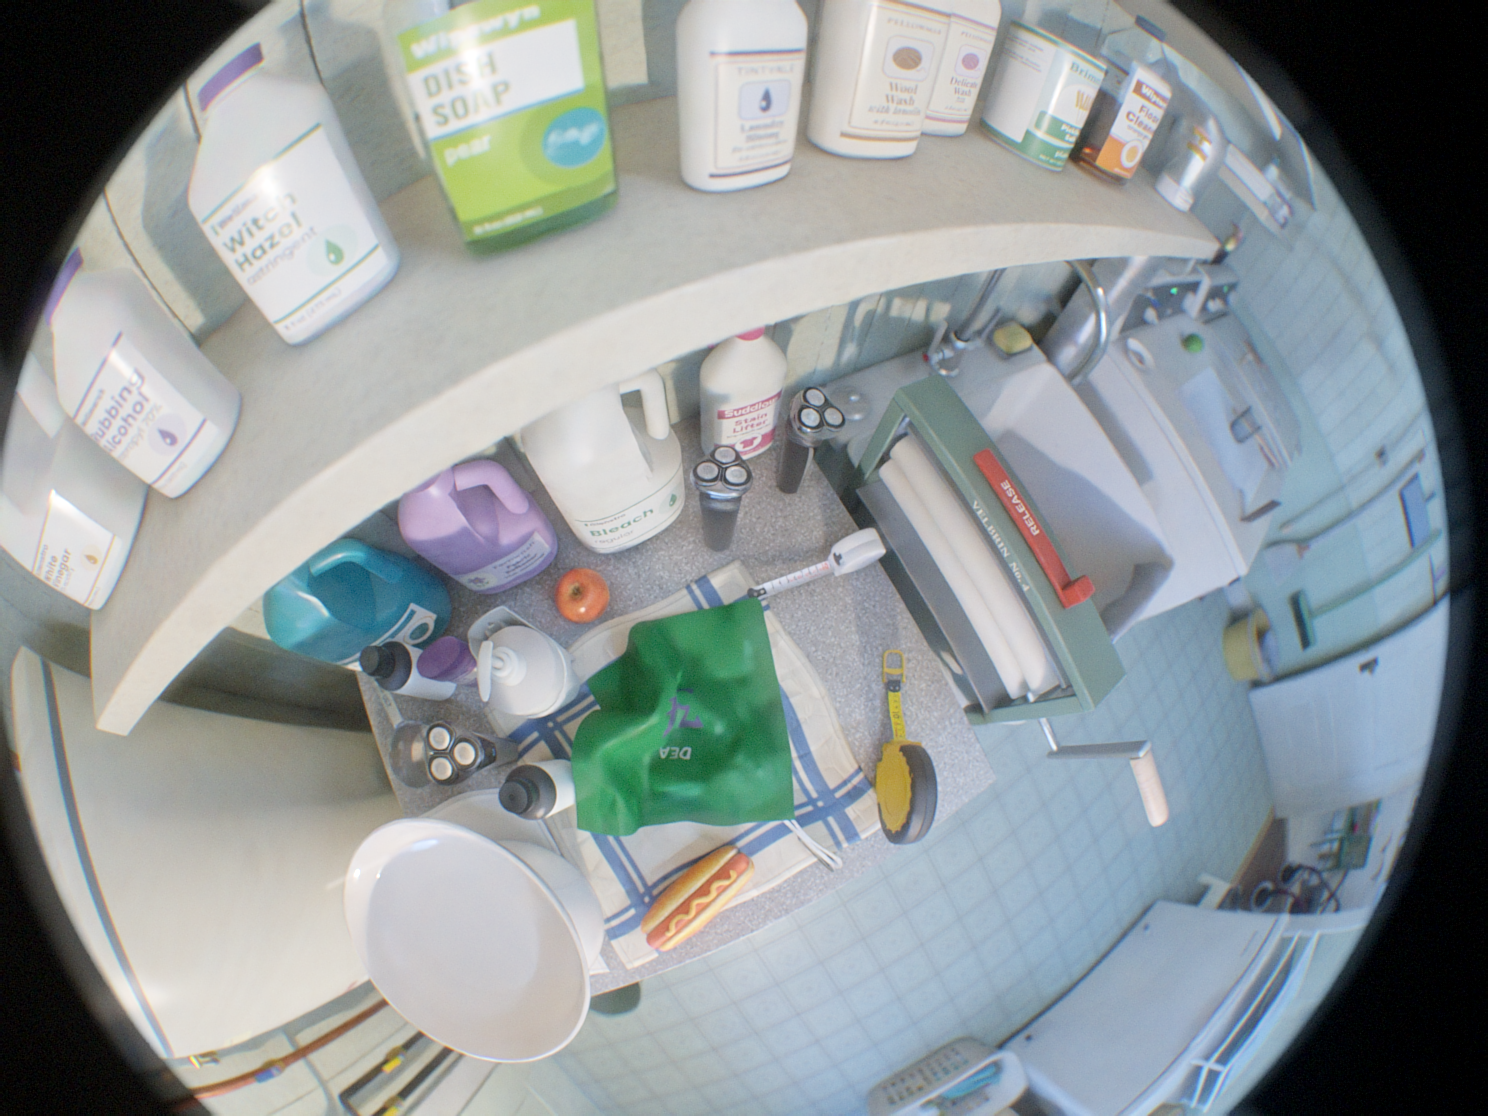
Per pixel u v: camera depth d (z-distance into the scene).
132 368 0.071
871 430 0.731
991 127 0.238
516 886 0.353
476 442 0.187
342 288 0.156
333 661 0.463
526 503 0.514
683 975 1.204
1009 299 0.749
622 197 0.191
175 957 0.099
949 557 0.568
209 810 0.261
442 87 0.087
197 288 0.147
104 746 0.139
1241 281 0.816
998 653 0.540
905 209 0.194
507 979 0.327
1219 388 0.776
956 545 0.534
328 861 0.413
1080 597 0.387
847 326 0.646
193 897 0.173
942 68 0.170
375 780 0.623
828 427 0.486
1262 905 0.925
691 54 0.117
